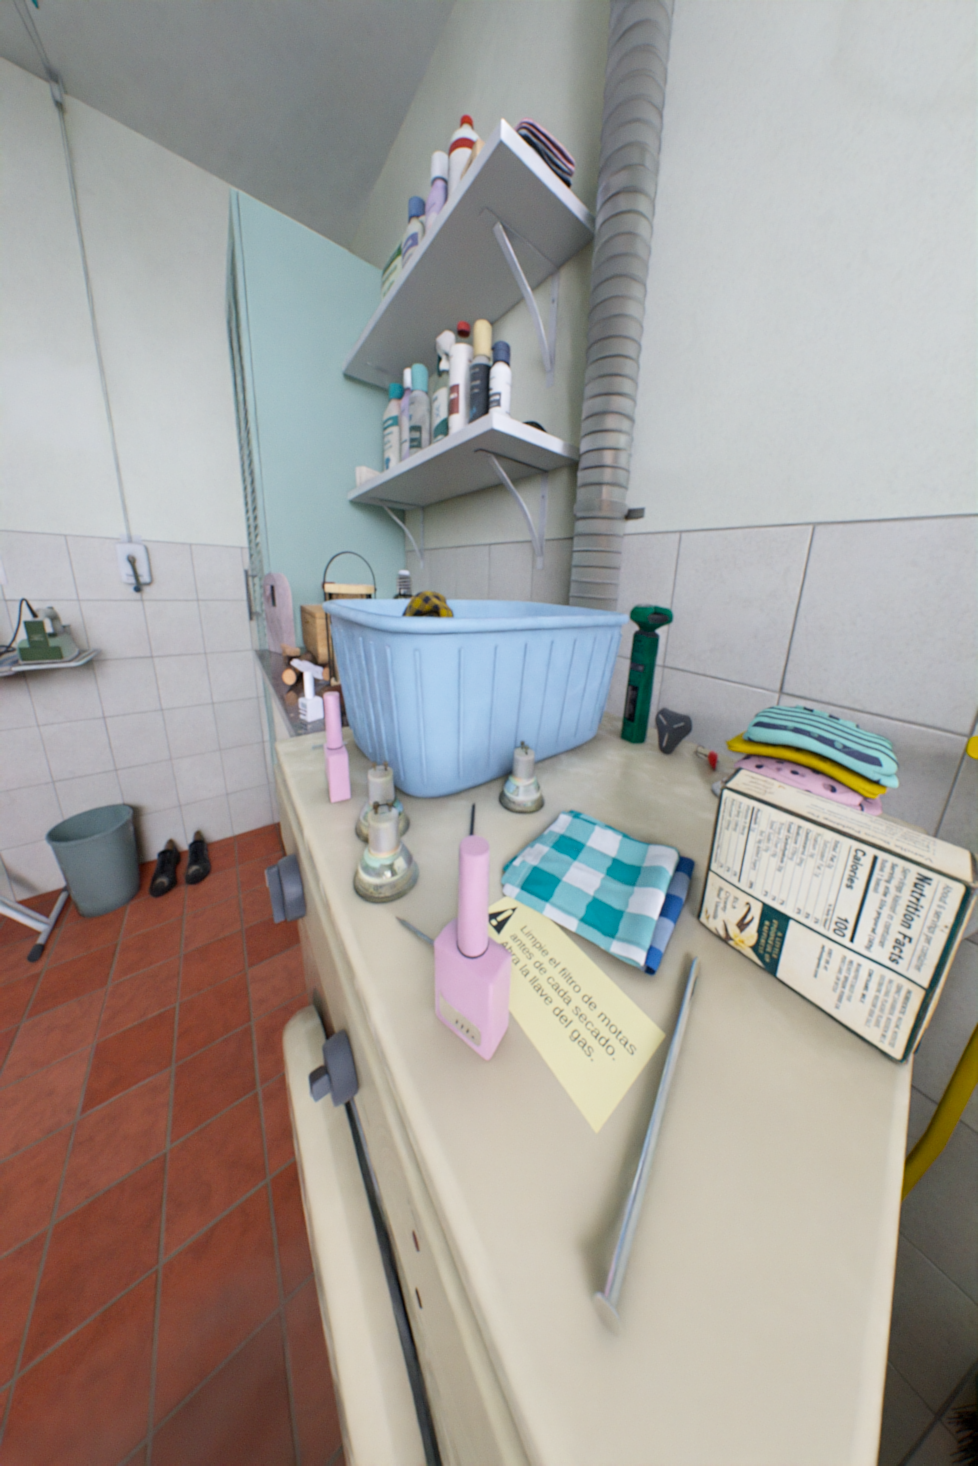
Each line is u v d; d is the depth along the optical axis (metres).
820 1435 0.093
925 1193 0.488
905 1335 0.520
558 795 0.402
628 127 0.554
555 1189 0.135
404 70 1.101
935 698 0.437
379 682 0.355
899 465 0.438
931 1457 0.508
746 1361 0.103
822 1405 0.097
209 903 1.551
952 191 0.380
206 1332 0.653
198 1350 0.636
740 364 0.557
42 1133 0.871
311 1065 0.338
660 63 0.540
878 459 0.452
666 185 0.607
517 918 0.250
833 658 0.511
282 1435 0.574
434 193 0.881
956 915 0.153
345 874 0.278
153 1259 0.722
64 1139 0.866
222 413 1.593
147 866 1.714
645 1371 0.102
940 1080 0.466
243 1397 0.600
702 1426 0.094
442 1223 0.136
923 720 0.447
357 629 0.370
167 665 1.648
